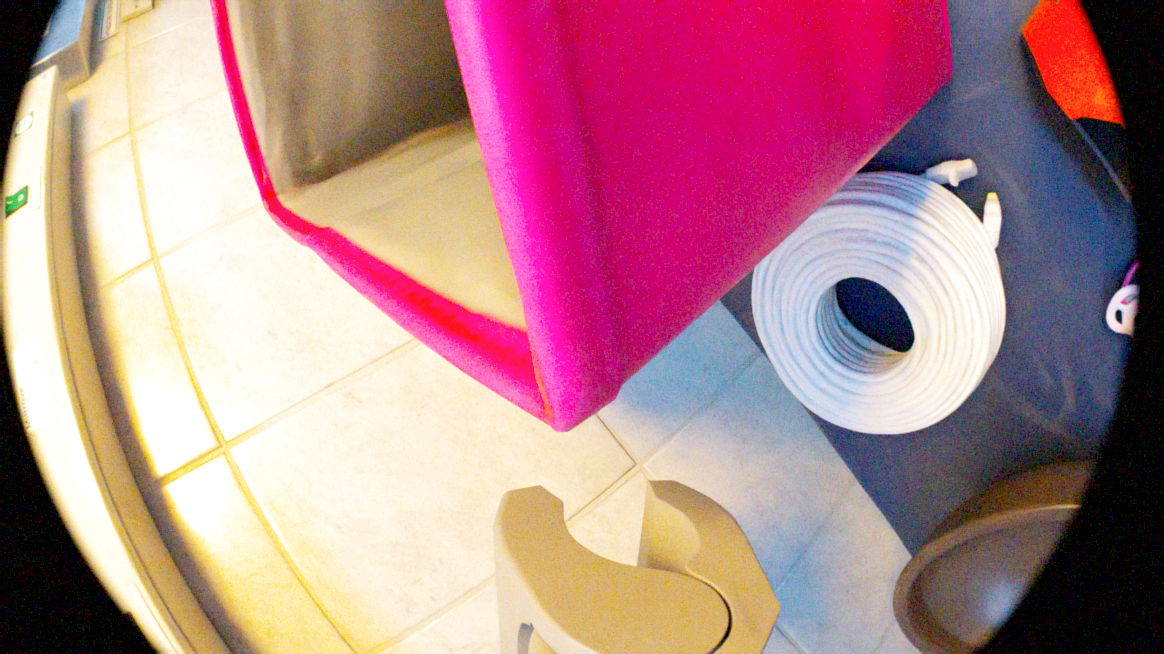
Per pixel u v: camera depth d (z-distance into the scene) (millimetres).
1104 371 164
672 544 170
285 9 237
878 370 271
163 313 357
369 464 365
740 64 59
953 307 207
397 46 284
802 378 306
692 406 483
